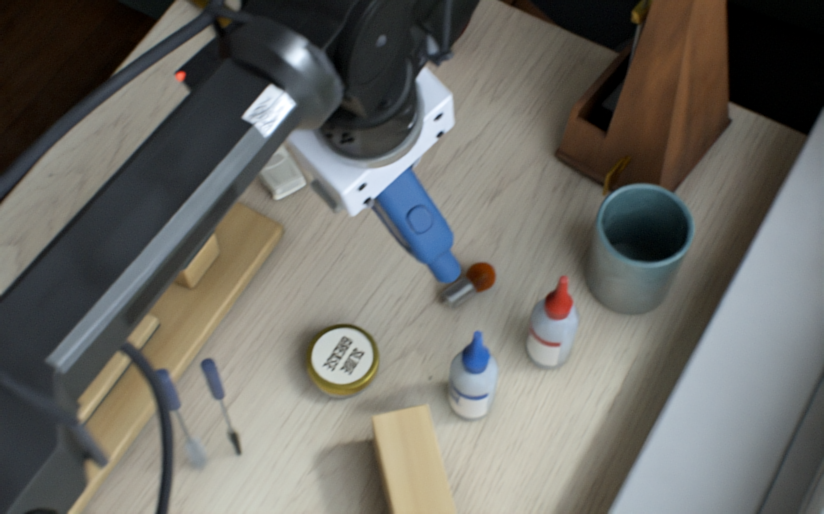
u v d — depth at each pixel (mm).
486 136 1058
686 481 851
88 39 2039
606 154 1005
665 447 862
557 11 1425
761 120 1063
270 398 948
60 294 483
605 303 972
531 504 908
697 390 882
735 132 1058
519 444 929
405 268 999
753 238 943
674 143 969
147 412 927
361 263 1002
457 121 1065
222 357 964
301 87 534
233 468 922
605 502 908
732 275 994
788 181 962
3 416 460
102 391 920
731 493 847
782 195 956
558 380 953
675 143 971
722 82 989
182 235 503
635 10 924
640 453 863
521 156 1048
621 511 841
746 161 1044
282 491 914
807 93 1368
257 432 935
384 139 651
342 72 552
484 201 1028
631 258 995
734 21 1415
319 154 695
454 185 1035
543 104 1073
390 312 981
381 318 979
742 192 1030
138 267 492
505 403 945
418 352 965
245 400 947
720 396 880
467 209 1024
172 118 526
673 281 954
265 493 913
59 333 475
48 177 1042
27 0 2078
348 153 674
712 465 856
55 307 481
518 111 1069
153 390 611
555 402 945
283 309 983
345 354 939
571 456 925
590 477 917
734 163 1043
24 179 1041
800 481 850
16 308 480
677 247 952
